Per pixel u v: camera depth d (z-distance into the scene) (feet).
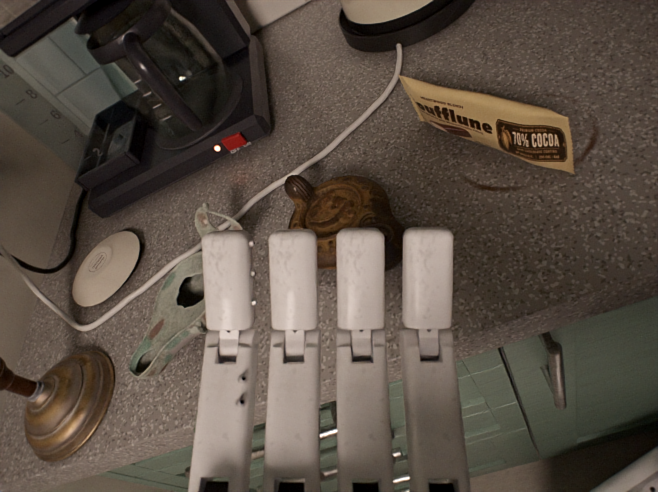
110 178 1.925
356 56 1.845
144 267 1.700
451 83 1.501
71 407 1.347
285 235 0.423
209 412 0.411
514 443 2.445
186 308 1.284
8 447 1.493
